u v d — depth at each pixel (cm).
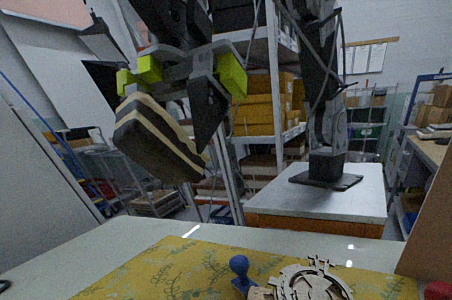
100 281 33.1
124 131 18.2
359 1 282.7
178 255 37.7
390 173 301.9
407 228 179.5
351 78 335.6
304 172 60.3
